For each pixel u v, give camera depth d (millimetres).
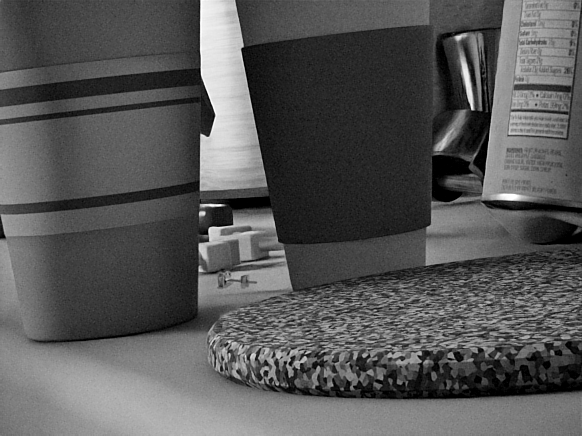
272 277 630
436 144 813
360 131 510
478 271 488
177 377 422
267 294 577
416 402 354
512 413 331
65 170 504
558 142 598
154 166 510
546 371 347
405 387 357
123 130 504
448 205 881
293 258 530
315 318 428
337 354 368
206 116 735
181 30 516
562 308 396
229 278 588
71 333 513
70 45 498
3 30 503
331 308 443
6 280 742
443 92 945
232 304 560
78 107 500
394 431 327
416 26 517
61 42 498
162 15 509
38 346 520
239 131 957
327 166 513
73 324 512
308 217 518
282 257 703
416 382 356
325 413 353
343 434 330
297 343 388
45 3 496
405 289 466
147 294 513
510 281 457
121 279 510
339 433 331
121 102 503
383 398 362
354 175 512
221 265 670
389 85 512
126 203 507
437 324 393
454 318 400
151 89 507
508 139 613
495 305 414
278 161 523
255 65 522
